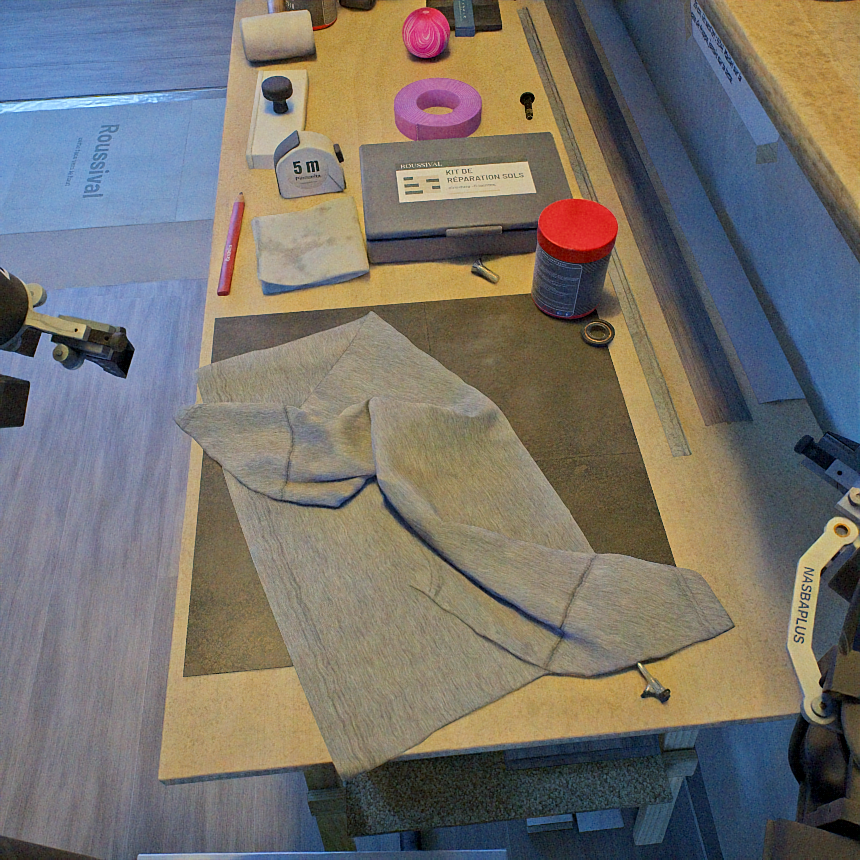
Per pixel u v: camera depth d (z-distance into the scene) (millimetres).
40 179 2161
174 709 572
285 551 643
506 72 1074
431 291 824
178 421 722
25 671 1348
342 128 1001
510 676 581
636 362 762
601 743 978
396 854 758
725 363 755
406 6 1187
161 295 1887
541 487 669
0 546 1491
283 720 566
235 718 567
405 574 629
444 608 610
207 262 1954
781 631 600
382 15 1172
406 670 584
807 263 749
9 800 1227
